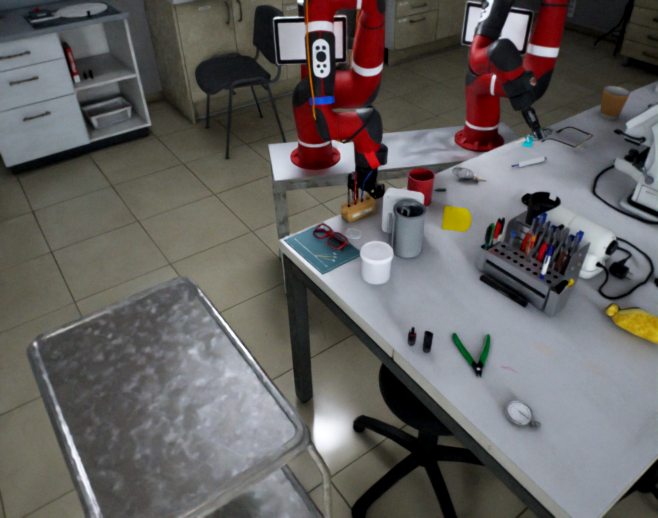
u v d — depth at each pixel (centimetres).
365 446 185.6
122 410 108.5
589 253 136.8
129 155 353.3
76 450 101.3
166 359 118.8
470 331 125.9
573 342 122.9
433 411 118.2
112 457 100.2
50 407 108.2
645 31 450.2
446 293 136.2
